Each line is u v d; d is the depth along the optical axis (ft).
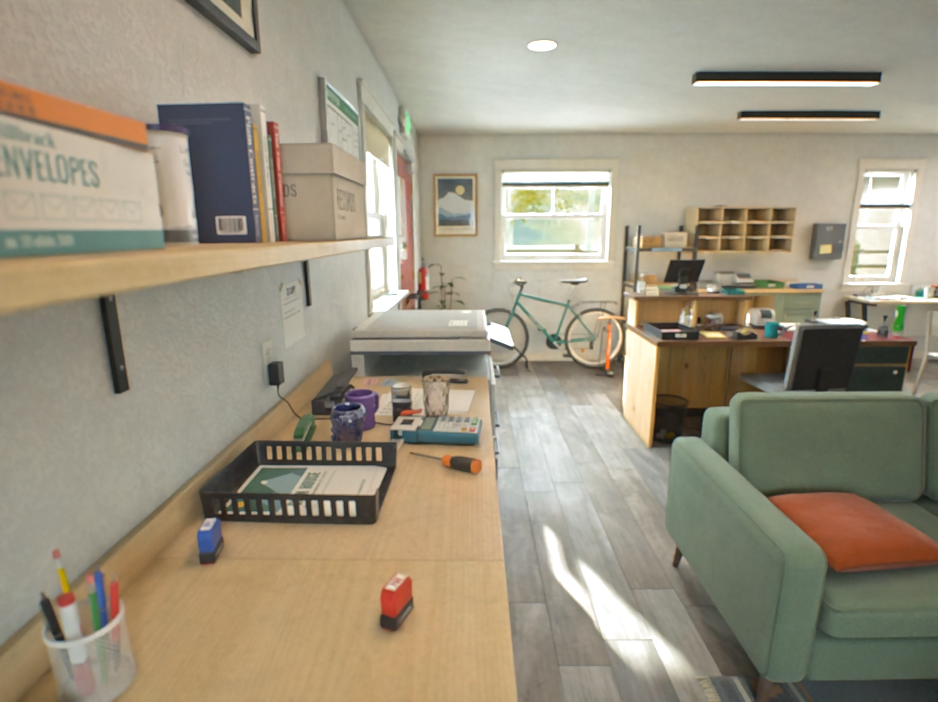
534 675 5.642
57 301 1.126
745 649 5.186
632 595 6.881
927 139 17.504
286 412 4.974
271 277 4.779
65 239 1.522
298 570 2.806
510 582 7.165
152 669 2.157
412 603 2.483
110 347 2.602
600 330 19.198
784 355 13.151
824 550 5.034
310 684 2.089
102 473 2.575
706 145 17.678
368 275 9.064
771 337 11.140
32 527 2.152
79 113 1.587
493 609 2.507
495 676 2.124
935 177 17.780
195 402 3.458
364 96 8.589
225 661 2.201
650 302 12.904
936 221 18.115
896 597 4.712
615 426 12.872
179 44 3.254
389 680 2.107
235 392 4.046
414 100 13.088
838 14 7.834
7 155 1.318
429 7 7.631
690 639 6.118
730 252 17.453
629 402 12.976
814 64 10.242
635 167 17.880
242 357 4.172
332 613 2.485
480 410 5.316
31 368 2.155
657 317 12.986
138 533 2.753
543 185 18.103
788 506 5.664
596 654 5.917
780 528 4.902
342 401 5.543
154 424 3.006
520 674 5.657
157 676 2.123
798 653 4.740
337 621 2.433
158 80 3.038
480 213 18.312
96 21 2.521
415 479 3.841
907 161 17.620
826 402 6.312
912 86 11.728
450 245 18.581
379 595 2.609
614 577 7.248
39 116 1.446
